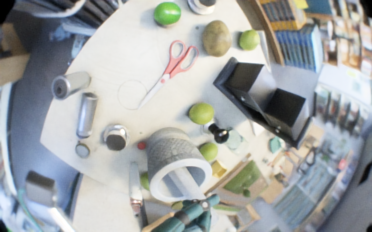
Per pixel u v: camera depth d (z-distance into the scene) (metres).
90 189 0.309
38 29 0.346
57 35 0.401
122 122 0.310
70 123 0.251
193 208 0.114
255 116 0.429
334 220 0.744
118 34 0.217
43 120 0.726
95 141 0.300
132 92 0.288
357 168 0.971
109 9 0.405
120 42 0.227
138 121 0.325
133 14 0.207
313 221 1.312
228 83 0.327
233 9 0.267
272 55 1.349
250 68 0.282
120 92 0.277
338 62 1.043
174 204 0.426
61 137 0.251
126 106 0.297
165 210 0.527
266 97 0.293
